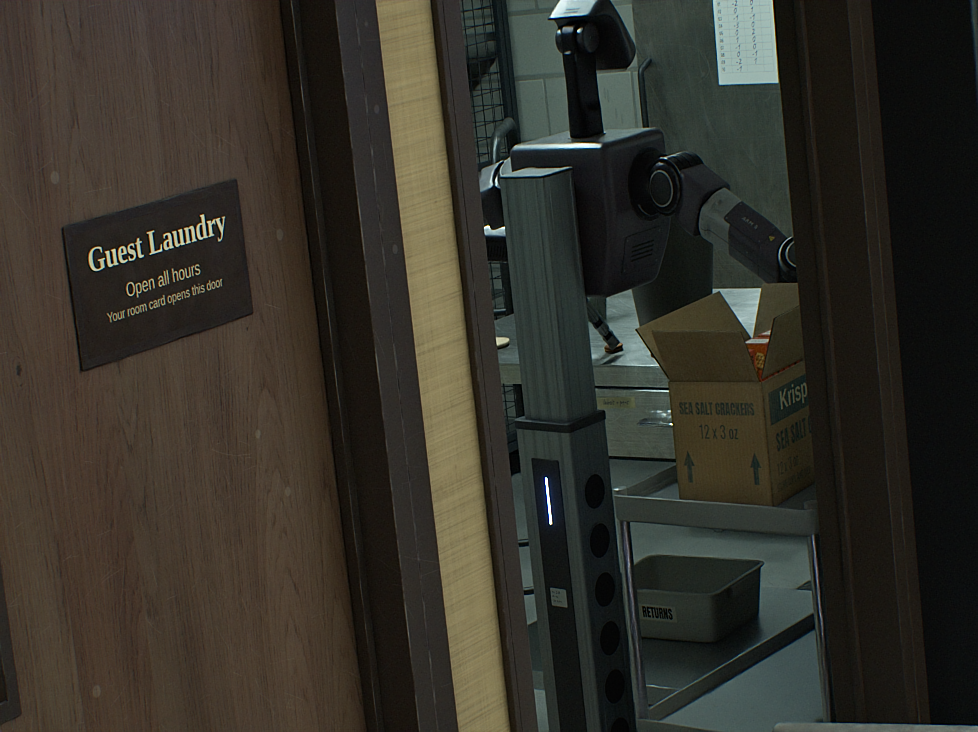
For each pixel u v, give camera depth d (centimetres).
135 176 283.3
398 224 306.2
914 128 392.2
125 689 283.4
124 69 281.8
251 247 298.0
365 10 300.9
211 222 292.2
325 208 304.2
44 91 272.7
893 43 391.8
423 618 311.0
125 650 283.3
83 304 277.0
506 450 323.4
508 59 887.3
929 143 391.0
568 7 503.7
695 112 750.7
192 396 290.8
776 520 423.5
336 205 302.9
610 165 491.0
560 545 502.4
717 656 581.7
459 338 317.5
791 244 474.2
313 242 304.9
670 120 757.3
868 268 394.4
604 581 503.4
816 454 407.6
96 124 278.6
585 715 506.7
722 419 435.0
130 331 282.5
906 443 403.9
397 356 306.4
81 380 277.5
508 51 887.2
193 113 290.2
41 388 273.0
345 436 308.3
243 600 297.9
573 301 496.1
